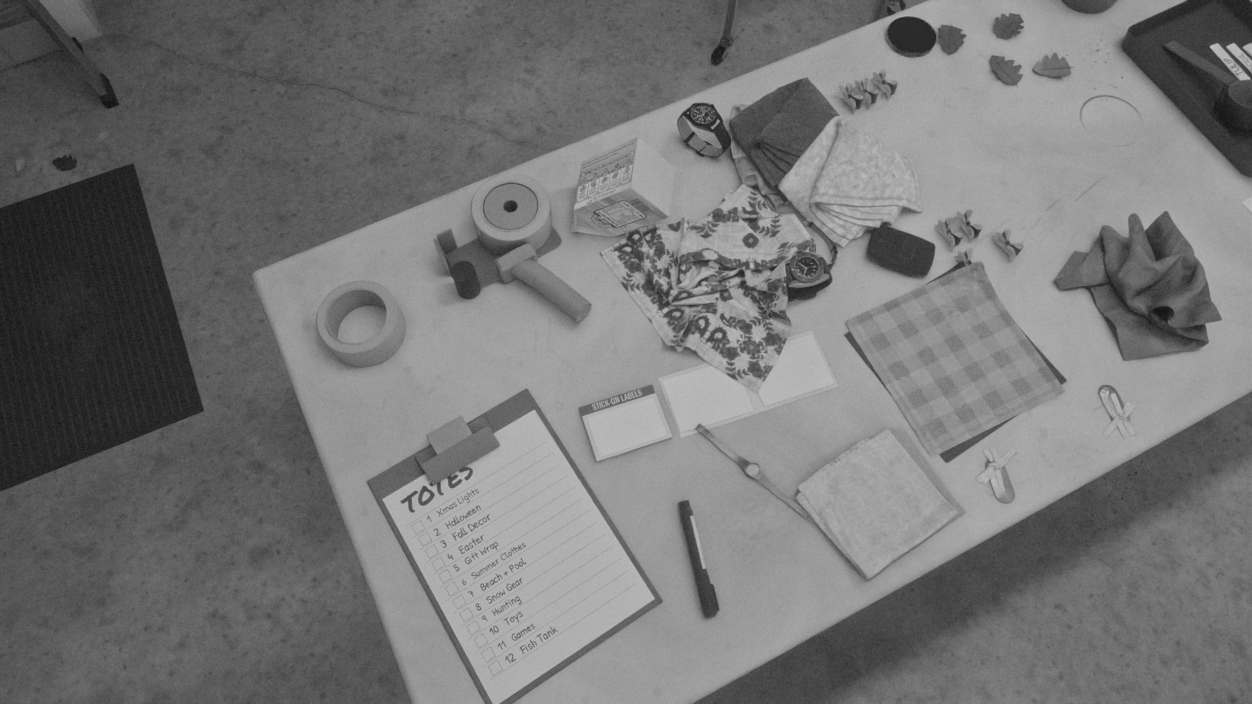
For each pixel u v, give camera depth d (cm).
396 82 220.8
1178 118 127.6
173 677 163.3
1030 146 125.2
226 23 227.8
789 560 100.8
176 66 221.8
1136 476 181.9
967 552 174.9
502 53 225.1
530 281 111.3
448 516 101.9
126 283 196.2
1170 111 128.1
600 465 105.1
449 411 107.6
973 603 170.9
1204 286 114.7
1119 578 173.3
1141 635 169.0
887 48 132.2
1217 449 184.5
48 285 195.7
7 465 178.9
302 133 214.0
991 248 118.2
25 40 216.5
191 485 178.1
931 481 104.6
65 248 199.6
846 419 107.9
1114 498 179.9
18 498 176.5
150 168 209.2
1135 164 124.2
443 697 94.3
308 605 168.9
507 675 94.9
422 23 228.8
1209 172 123.8
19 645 165.1
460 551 100.3
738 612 98.4
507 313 113.1
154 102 217.1
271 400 185.8
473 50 225.4
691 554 99.7
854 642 167.6
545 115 217.3
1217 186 122.8
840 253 117.5
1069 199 121.6
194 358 189.4
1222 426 186.6
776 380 109.7
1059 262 117.5
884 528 101.6
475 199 114.2
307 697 162.2
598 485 104.1
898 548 99.9
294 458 180.7
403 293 114.1
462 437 104.2
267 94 218.6
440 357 110.5
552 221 118.9
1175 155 124.9
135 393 185.6
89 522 174.7
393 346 109.1
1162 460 183.4
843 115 126.9
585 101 219.2
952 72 130.5
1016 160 124.1
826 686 164.3
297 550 173.1
